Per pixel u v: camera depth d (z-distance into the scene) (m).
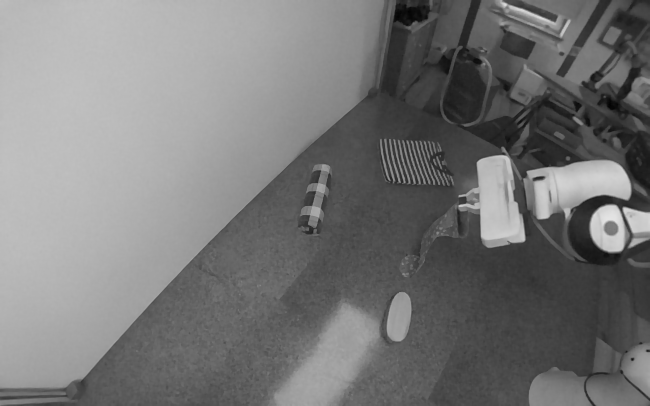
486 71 1.885
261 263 0.731
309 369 0.565
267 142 0.771
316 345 0.600
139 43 0.319
